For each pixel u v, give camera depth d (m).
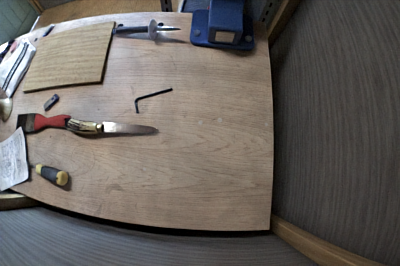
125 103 0.406
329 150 0.315
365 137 0.223
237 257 0.305
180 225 0.364
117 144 0.388
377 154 0.194
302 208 0.383
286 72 0.519
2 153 0.357
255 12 0.827
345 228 0.234
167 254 0.303
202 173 0.386
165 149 0.391
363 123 0.228
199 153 0.394
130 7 1.451
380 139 0.190
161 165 0.385
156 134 0.396
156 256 0.289
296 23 0.437
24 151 0.358
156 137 0.395
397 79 0.150
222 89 0.423
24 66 0.396
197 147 0.396
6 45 0.430
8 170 0.351
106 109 0.401
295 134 0.458
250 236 0.423
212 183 0.383
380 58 0.179
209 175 0.386
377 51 0.182
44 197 0.352
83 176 0.370
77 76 0.400
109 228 0.388
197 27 0.437
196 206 0.373
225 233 0.446
